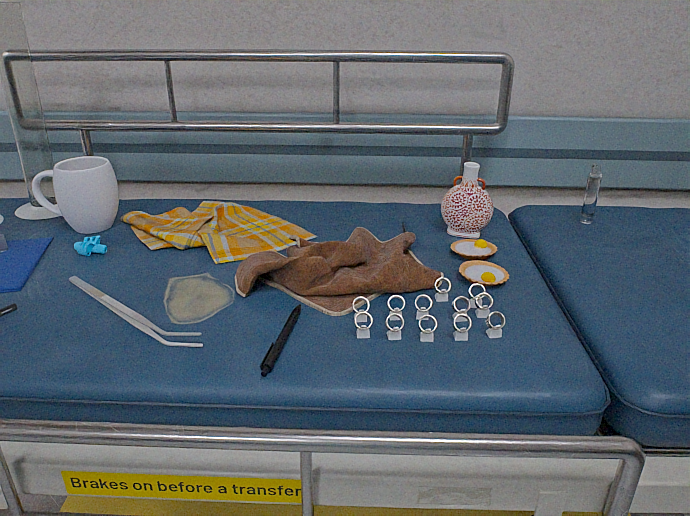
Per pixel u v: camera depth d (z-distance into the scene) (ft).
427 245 2.934
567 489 1.890
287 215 3.296
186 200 3.516
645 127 3.739
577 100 3.749
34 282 2.557
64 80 3.802
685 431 1.912
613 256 2.827
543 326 2.253
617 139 3.781
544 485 1.885
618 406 1.982
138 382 1.942
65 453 1.979
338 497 1.939
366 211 3.365
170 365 2.014
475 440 1.714
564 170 3.887
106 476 1.933
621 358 2.068
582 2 3.488
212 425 1.780
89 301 2.409
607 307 2.392
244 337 2.174
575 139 3.791
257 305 2.388
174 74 3.763
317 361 2.040
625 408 1.954
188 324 2.254
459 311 2.248
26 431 1.745
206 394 1.923
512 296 2.475
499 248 2.905
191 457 1.970
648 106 3.749
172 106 3.503
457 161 3.885
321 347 2.118
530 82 3.710
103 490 1.964
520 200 4.068
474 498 1.921
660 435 1.923
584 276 2.634
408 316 2.316
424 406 1.906
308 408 1.908
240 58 3.352
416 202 4.102
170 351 2.089
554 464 1.946
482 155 3.858
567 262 2.766
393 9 3.546
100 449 1.998
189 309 2.352
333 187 4.073
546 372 1.987
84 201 2.906
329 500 1.947
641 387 1.933
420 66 3.690
